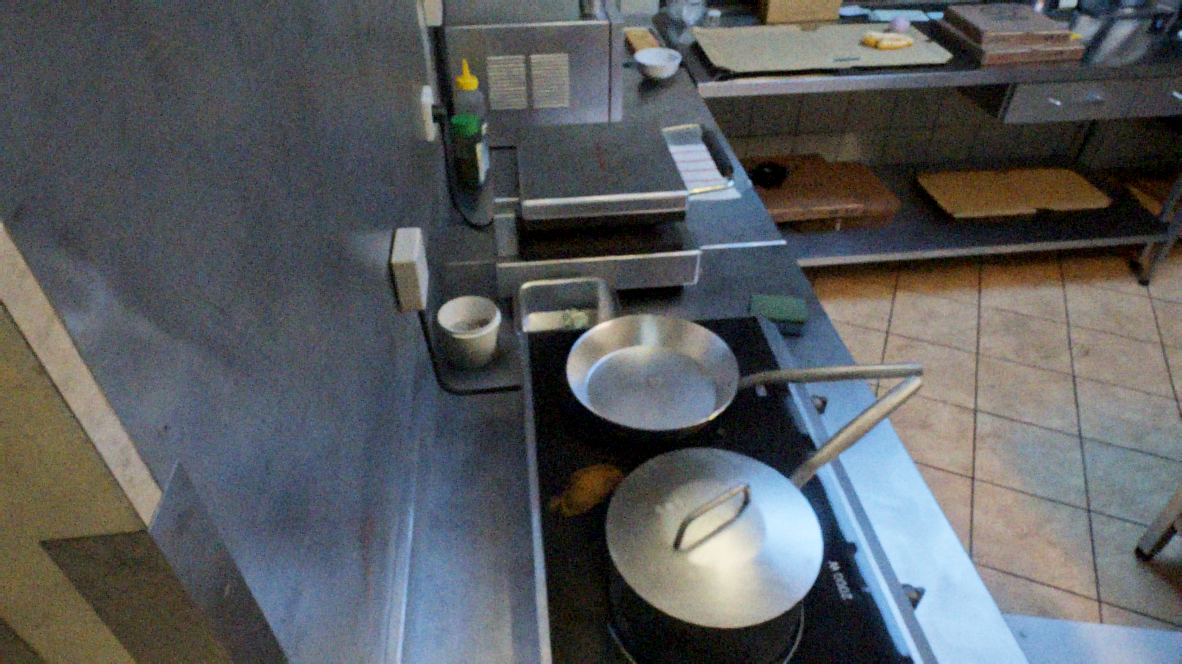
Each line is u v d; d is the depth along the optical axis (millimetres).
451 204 1626
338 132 711
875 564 823
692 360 1068
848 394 1168
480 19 1663
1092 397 2448
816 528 714
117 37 321
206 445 377
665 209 1250
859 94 2995
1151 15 2660
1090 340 2673
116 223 309
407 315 1034
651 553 686
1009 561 1970
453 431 1107
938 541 959
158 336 337
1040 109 2358
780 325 1273
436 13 1547
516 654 843
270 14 533
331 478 597
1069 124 3197
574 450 946
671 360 1068
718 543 690
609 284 1284
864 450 1078
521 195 1236
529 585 910
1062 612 1858
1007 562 1968
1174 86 2362
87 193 290
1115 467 2219
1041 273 2997
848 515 873
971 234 2773
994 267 3030
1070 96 2341
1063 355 2610
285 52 561
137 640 365
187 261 371
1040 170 3075
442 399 1159
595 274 1315
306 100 609
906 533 968
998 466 2221
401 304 961
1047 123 3181
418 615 851
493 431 1107
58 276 268
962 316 2781
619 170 1296
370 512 723
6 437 274
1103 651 1765
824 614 772
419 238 967
